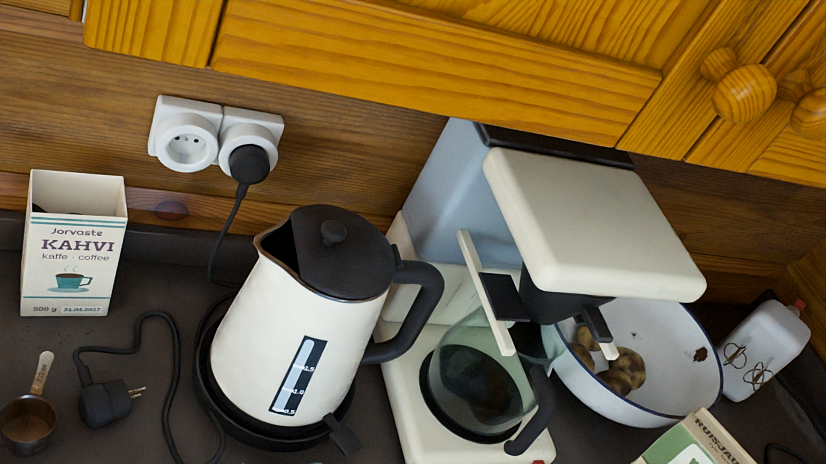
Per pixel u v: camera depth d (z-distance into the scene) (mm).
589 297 726
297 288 697
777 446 1129
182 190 885
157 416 787
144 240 893
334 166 902
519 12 412
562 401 1028
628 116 482
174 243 908
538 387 790
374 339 957
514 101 451
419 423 858
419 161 929
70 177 766
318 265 700
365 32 392
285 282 702
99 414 730
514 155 753
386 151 904
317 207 759
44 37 701
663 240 750
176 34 368
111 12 352
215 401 799
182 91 778
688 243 1193
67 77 736
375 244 751
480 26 411
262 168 787
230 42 378
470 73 428
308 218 739
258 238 707
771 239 1241
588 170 790
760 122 516
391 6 388
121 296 873
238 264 961
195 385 818
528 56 429
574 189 752
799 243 1270
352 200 950
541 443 907
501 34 416
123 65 741
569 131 480
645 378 1079
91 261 777
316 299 696
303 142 864
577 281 666
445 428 867
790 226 1226
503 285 798
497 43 417
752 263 1295
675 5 431
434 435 854
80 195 787
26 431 723
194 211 903
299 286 695
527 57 429
